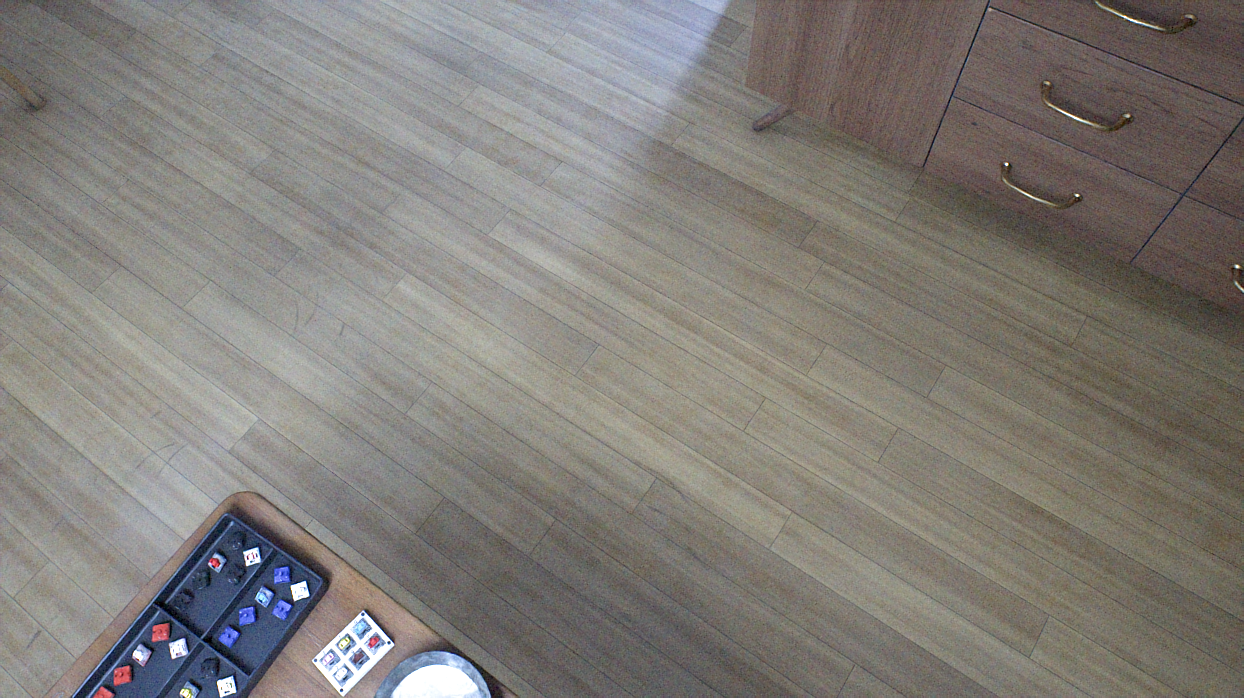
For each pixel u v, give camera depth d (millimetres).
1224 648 1569
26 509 1806
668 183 2121
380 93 2308
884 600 1637
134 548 1755
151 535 1766
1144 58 1453
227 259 2079
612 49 2342
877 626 1616
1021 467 1745
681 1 2415
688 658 1606
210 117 2297
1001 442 1771
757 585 1661
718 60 2304
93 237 2130
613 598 1663
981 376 1842
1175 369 1828
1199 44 1388
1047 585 1635
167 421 1885
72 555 1755
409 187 2155
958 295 1936
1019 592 1632
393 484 1793
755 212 2068
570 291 1990
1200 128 1480
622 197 2108
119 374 1946
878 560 1672
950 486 1734
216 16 2479
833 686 1571
